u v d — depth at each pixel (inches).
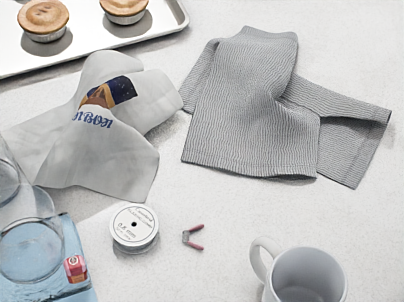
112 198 35.25
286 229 34.49
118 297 32.25
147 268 33.11
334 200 35.51
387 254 33.85
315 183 36.06
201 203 35.21
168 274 32.96
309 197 35.57
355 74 40.38
